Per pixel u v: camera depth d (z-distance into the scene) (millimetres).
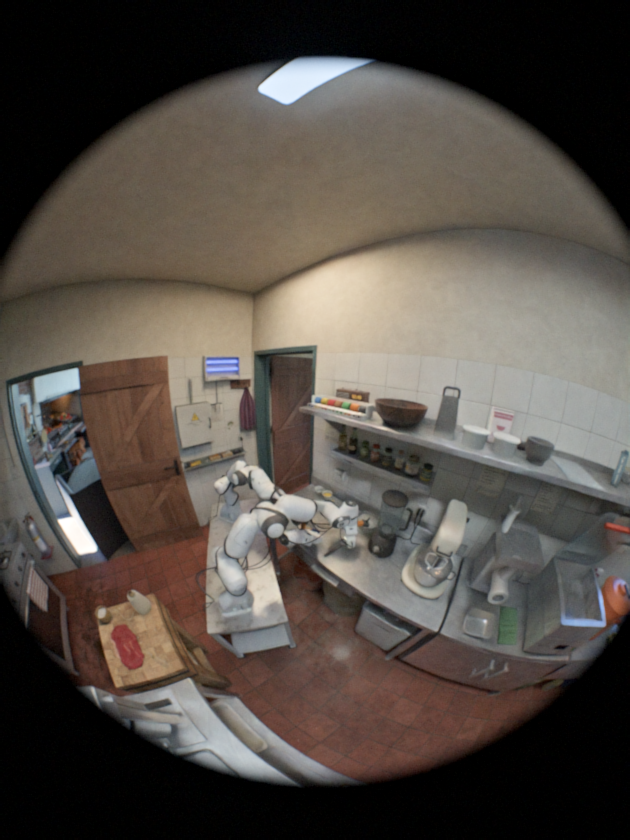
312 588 1411
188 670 274
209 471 2039
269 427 2474
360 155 306
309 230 868
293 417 2688
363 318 1150
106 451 1095
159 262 898
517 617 378
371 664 756
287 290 1568
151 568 1247
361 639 978
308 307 1441
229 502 1348
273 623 674
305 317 1483
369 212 667
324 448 1593
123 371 1105
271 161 334
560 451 514
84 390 866
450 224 595
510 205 271
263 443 2452
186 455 1799
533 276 442
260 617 695
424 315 898
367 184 469
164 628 399
